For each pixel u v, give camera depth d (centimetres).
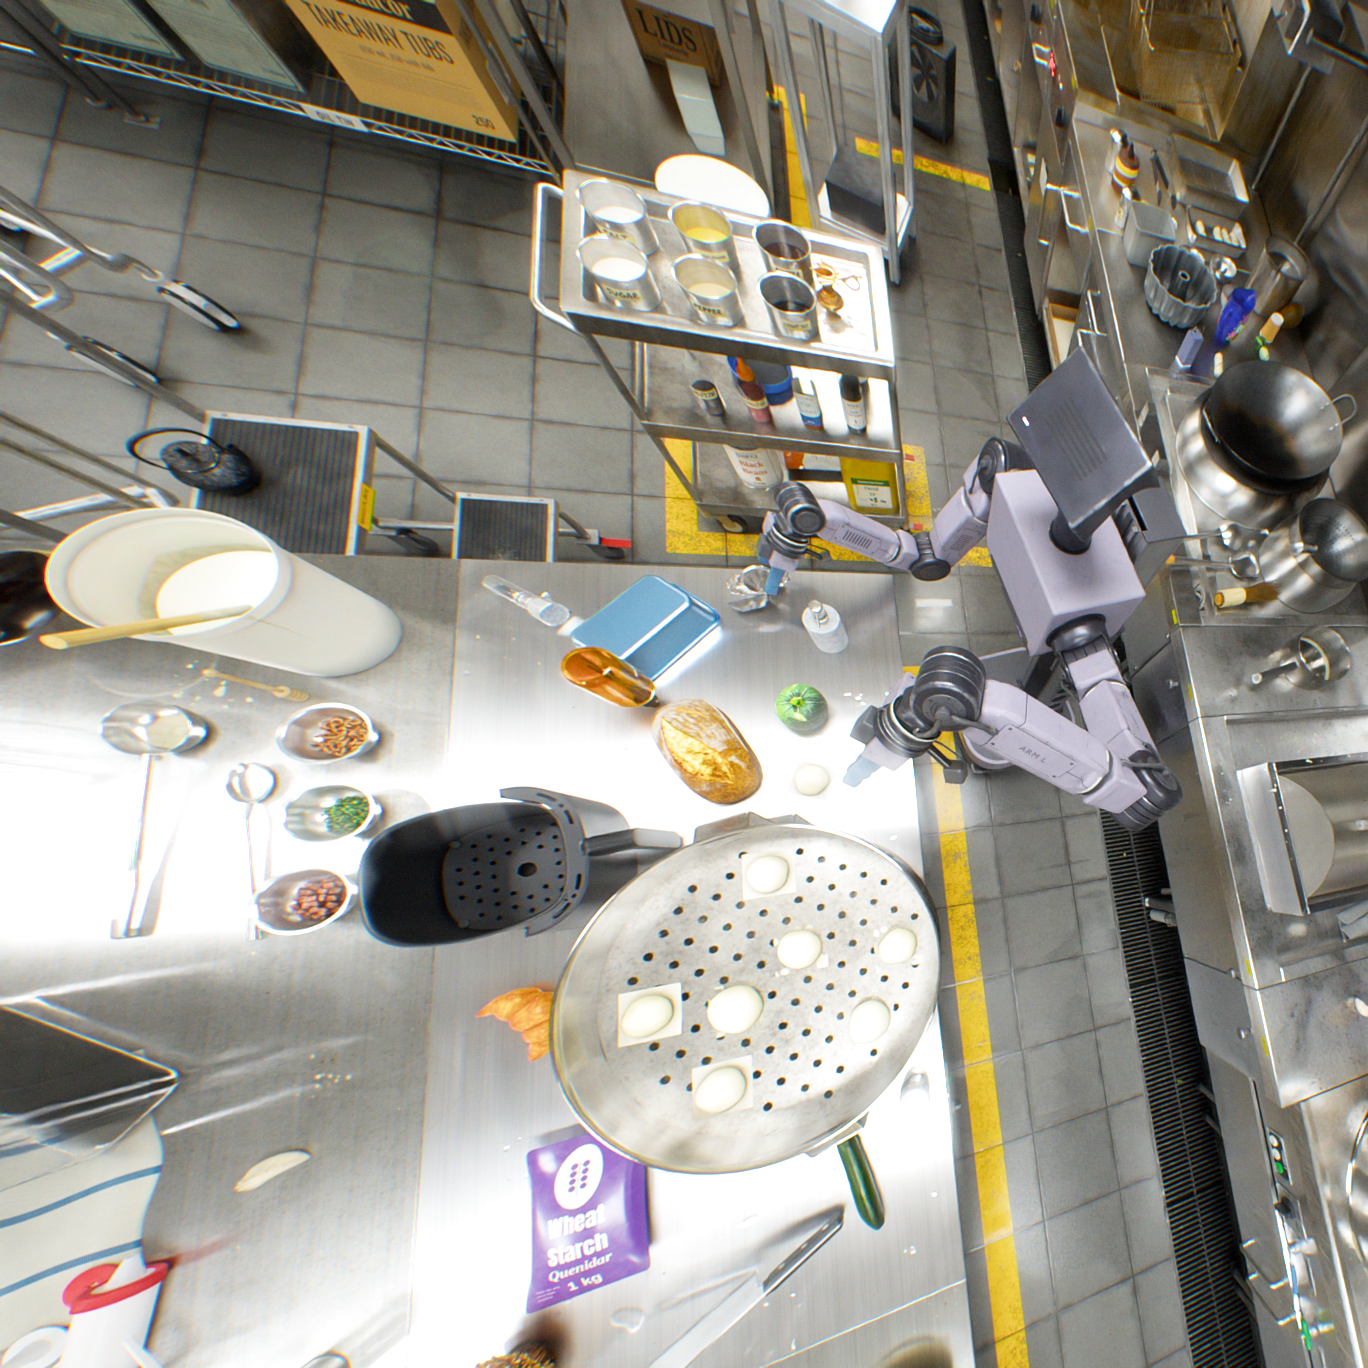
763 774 96.8
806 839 83.6
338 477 110.3
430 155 177.3
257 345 150.2
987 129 268.8
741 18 233.3
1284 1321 129.7
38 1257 60.8
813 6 153.9
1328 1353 119.4
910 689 48.9
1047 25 181.7
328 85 172.0
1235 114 174.6
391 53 151.0
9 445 95.3
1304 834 125.7
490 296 173.3
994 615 206.5
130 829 70.5
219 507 103.1
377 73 154.2
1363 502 165.2
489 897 77.6
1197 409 150.4
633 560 169.1
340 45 148.6
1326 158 165.0
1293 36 130.1
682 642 95.6
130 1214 63.4
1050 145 191.7
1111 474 58.5
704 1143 69.5
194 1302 63.6
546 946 81.5
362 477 112.1
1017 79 254.8
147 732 72.4
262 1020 70.4
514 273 177.4
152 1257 63.3
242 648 68.8
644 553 170.6
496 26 142.2
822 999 79.4
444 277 170.1
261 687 74.1
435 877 75.7
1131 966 192.3
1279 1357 137.1
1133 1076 183.2
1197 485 152.4
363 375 156.8
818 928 81.3
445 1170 72.7
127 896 68.1
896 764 52.0
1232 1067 144.9
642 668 91.4
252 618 66.1
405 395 159.1
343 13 143.5
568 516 147.3
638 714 92.5
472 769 83.5
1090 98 165.7
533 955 80.8
